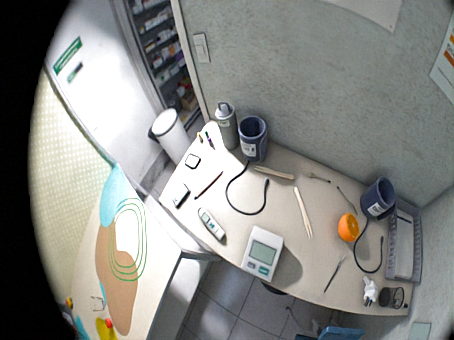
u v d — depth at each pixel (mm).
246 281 1006
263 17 313
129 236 488
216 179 617
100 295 258
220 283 989
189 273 832
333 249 459
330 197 563
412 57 163
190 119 1852
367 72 283
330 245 468
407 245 385
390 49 198
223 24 367
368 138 421
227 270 1048
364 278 368
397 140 345
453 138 151
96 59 382
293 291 398
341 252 449
